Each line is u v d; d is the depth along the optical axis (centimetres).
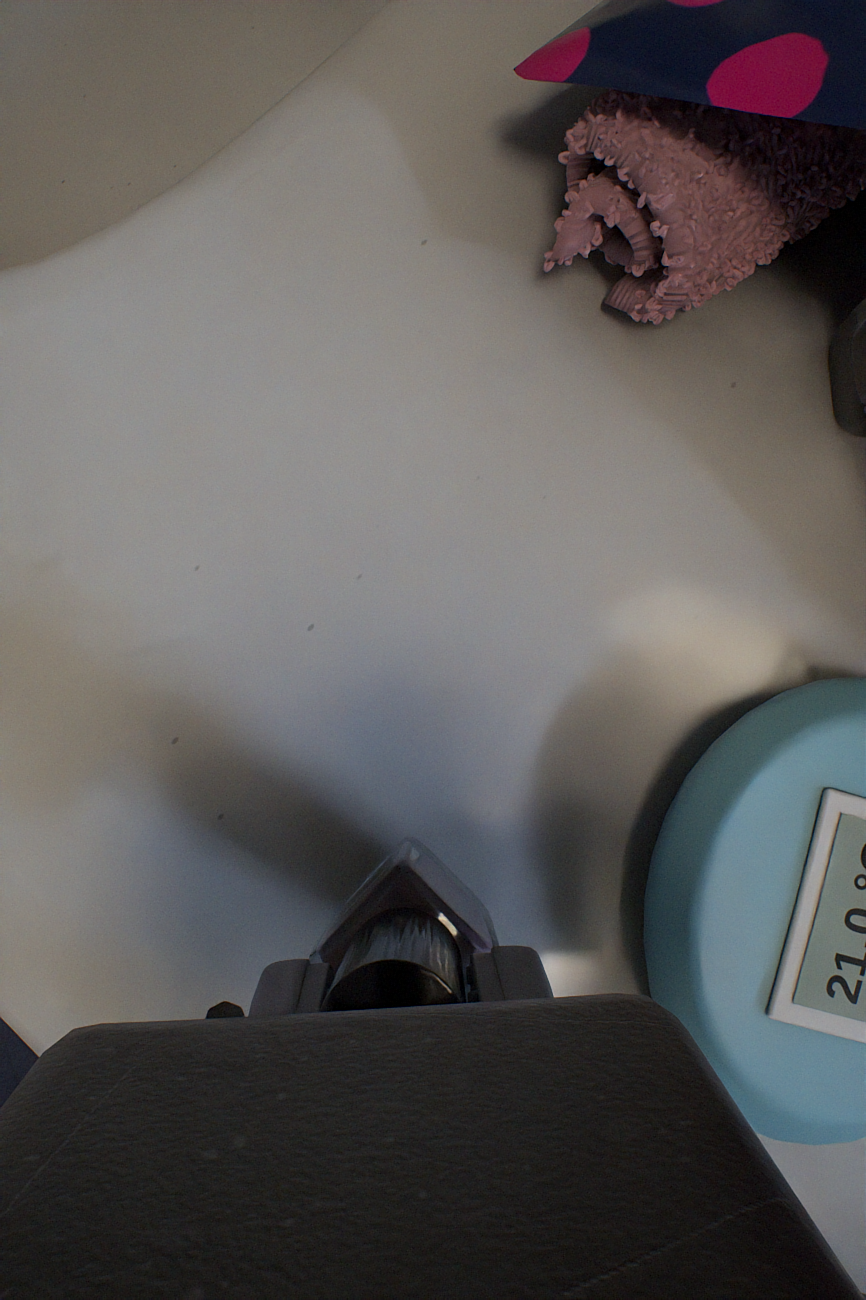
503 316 19.5
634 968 17.9
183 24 34.9
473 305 19.6
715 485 18.9
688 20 14.3
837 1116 15.1
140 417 19.6
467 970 12.6
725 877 15.7
